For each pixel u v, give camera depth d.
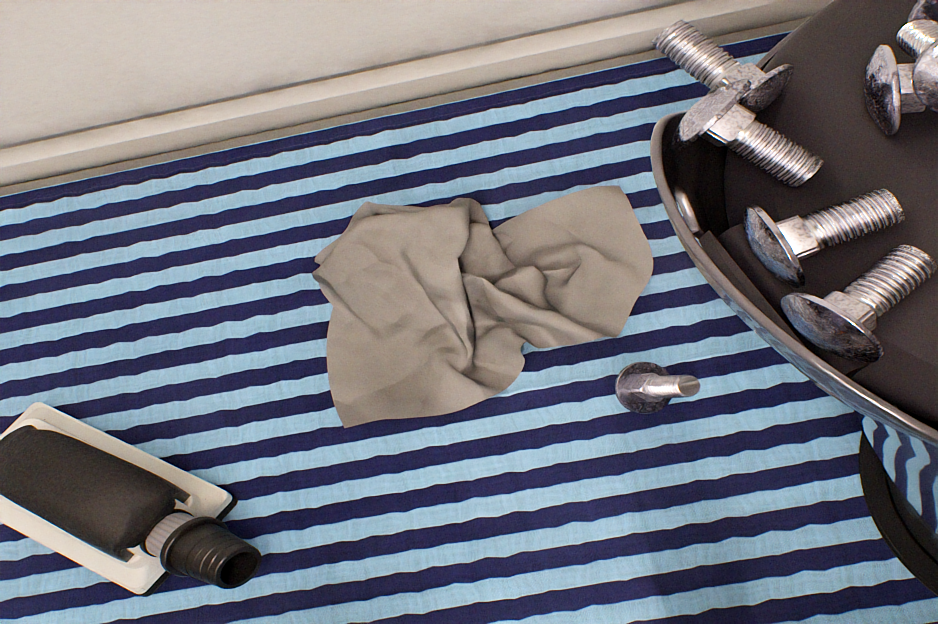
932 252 0.452
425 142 0.914
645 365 0.789
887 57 0.453
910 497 0.630
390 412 0.819
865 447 0.754
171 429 0.852
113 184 0.949
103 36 0.856
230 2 0.842
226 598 0.795
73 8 0.832
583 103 0.903
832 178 0.474
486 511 0.788
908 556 0.722
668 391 0.764
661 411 0.794
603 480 0.783
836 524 0.744
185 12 0.845
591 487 0.782
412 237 0.818
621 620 0.744
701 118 0.459
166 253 0.914
